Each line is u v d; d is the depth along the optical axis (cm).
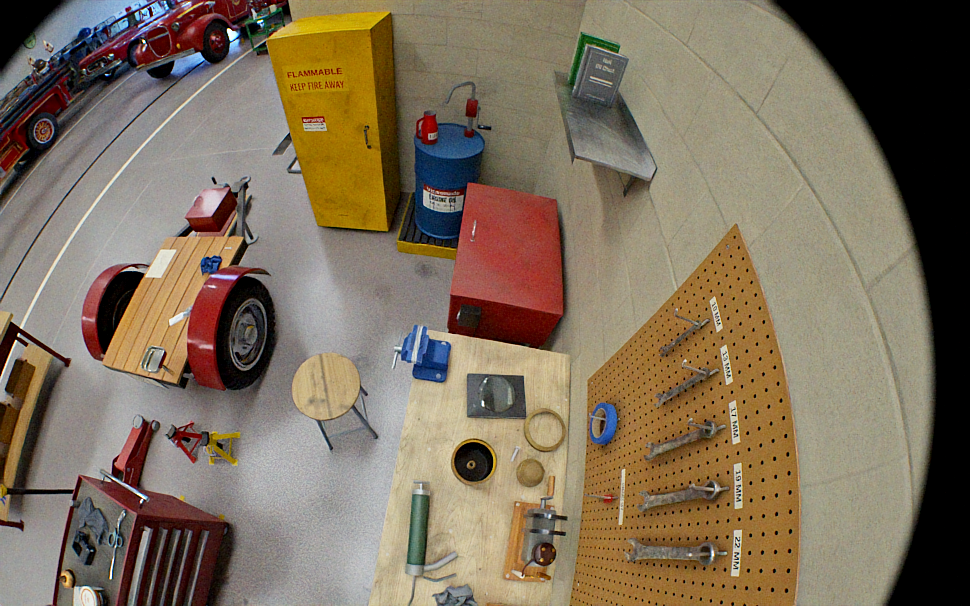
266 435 220.9
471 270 151.6
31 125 386.9
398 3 138.9
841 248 23.1
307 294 260.4
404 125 225.7
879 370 18.0
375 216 262.0
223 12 454.5
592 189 127.5
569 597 93.1
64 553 103.5
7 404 189.5
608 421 85.5
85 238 306.6
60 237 315.0
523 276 150.7
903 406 14.1
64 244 307.8
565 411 130.7
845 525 19.7
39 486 198.3
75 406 226.6
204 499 204.4
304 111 179.5
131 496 133.5
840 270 23.7
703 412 52.0
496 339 223.7
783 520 28.9
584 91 90.9
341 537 198.5
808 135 24.1
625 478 76.5
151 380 184.0
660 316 70.9
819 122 21.0
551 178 203.4
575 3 118.0
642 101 78.2
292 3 137.8
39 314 266.9
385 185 236.6
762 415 37.1
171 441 201.8
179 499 188.8
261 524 200.1
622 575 66.0
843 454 22.5
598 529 83.9
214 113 393.9
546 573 109.3
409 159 254.8
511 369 137.1
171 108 425.9
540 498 109.7
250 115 378.9
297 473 212.3
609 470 85.8
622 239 98.9
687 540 48.5
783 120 28.3
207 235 276.8
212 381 181.2
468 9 137.7
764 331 38.0
